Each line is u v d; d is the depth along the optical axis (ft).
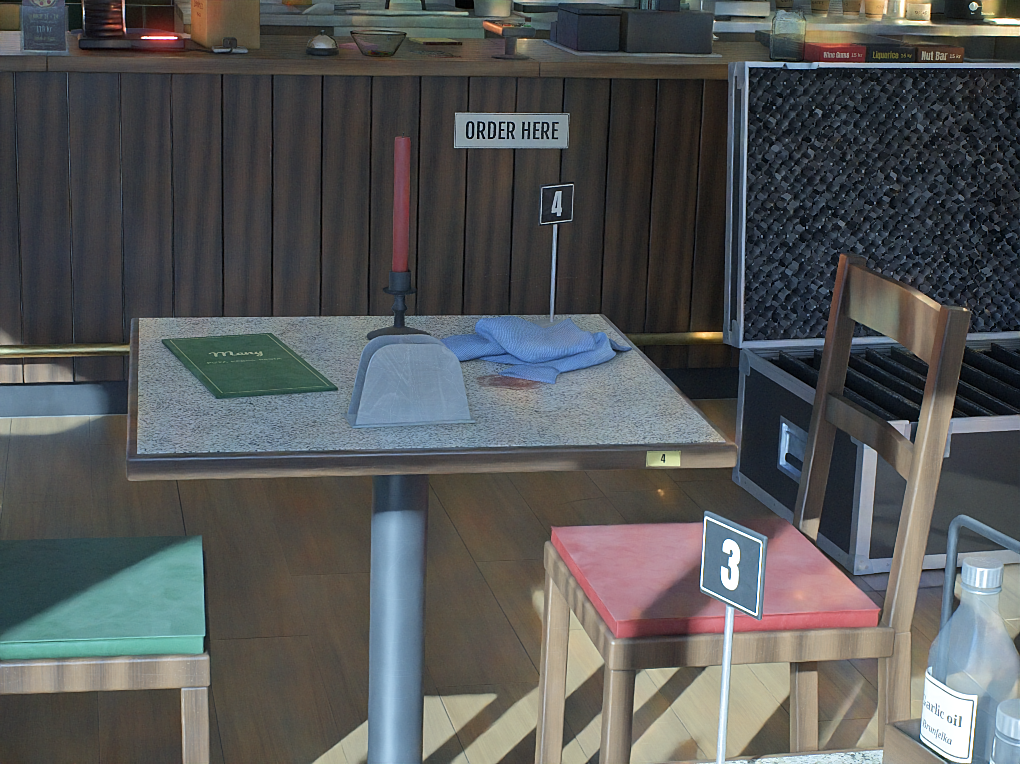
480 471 7.319
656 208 16.905
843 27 22.803
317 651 11.639
